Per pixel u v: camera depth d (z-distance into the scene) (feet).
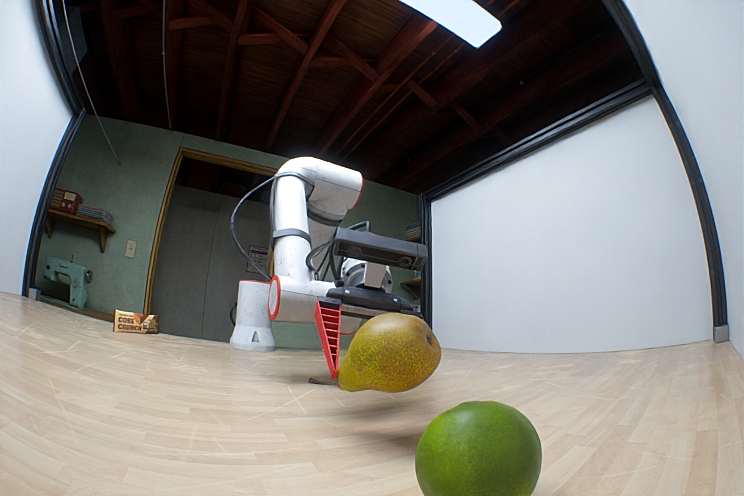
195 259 8.545
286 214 1.965
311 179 2.431
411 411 1.076
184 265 8.281
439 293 4.171
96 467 0.223
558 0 3.055
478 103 6.266
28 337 0.581
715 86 0.433
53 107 1.497
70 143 1.995
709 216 1.327
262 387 1.259
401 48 4.223
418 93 5.400
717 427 0.283
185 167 8.443
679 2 0.347
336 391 1.368
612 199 2.259
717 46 0.282
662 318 1.644
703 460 0.212
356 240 1.229
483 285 3.506
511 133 7.001
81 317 1.708
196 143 6.075
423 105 5.875
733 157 0.508
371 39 4.681
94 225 4.036
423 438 0.420
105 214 4.178
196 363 1.478
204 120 6.662
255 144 7.993
